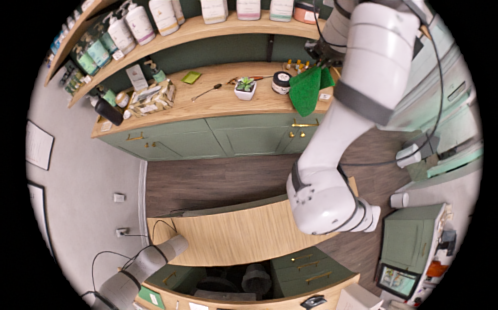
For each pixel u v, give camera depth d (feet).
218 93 1.832
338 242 3.429
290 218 2.004
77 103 1.095
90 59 0.580
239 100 1.788
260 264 3.248
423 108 2.682
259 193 4.066
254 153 3.928
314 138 0.524
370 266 2.797
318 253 2.631
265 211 2.045
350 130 0.385
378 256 2.921
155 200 3.822
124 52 0.823
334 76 1.791
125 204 2.801
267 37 1.643
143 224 3.360
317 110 1.794
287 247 1.828
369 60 0.207
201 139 2.727
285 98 1.819
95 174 1.815
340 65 0.846
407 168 4.312
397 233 2.390
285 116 2.062
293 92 1.416
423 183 2.727
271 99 1.804
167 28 0.812
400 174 4.214
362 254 3.112
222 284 1.886
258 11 0.836
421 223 1.431
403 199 2.973
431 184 1.968
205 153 3.649
